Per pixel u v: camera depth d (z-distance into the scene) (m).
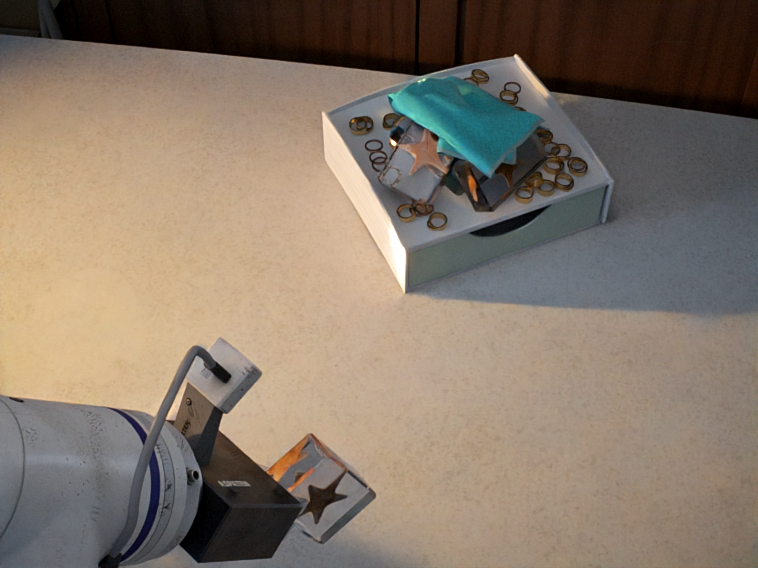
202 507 0.734
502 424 1.162
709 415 1.165
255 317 1.252
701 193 1.369
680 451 1.138
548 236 1.309
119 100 1.484
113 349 1.225
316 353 1.220
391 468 1.130
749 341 1.226
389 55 1.663
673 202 1.360
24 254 1.313
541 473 1.124
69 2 1.694
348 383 1.195
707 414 1.166
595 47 1.587
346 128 1.329
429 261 1.247
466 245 1.255
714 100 1.616
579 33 1.574
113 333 1.239
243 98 1.483
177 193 1.374
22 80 1.515
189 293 1.274
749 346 1.221
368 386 1.193
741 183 1.380
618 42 1.572
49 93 1.496
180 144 1.429
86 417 0.651
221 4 1.654
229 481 0.757
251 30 1.682
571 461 1.133
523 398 1.182
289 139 1.432
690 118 1.456
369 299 1.267
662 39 1.553
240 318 1.251
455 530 1.085
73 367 1.210
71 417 0.639
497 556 1.067
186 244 1.321
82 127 1.452
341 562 1.064
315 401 1.181
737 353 1.216
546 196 1.265
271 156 1.413
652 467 1.127
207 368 0.707
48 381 1.198
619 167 1.398
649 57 1.581
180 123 1.454
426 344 1.227
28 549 0.589
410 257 1.228
